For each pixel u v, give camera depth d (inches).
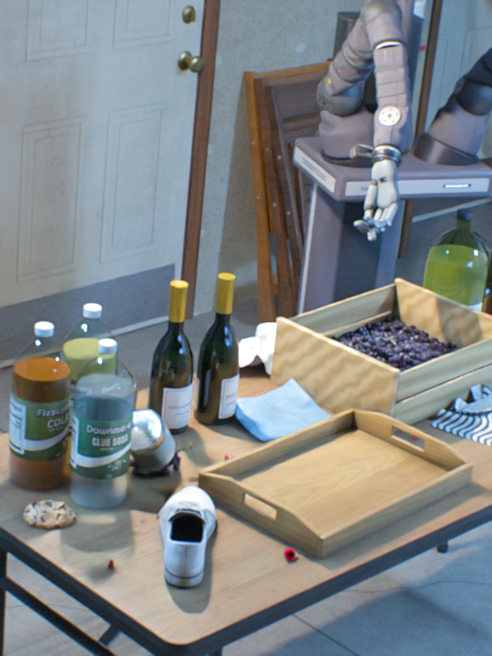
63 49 198.18
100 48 202.30
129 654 155.73
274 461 130.22
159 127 213.81
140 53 207.12
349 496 126.12
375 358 146.71
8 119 196.19
